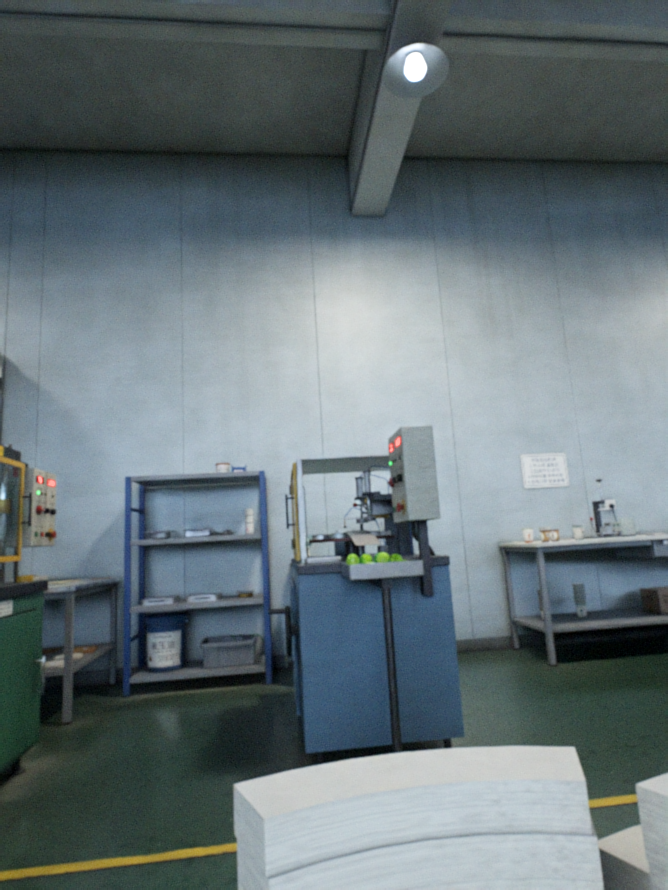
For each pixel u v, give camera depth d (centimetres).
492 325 510.2
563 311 520.7
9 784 242.9
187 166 506.2
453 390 494.6
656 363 521.4
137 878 167.1
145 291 480.6
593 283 529.6
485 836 50.0
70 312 470.2
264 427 470.3
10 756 233.1
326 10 327.2
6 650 233.2
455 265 517.3
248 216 503.7
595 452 498.5
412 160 532.6
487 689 344.3
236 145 503.3
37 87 428.5
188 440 461.4
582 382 509.6
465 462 483.7
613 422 505.7
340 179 520.6
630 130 514.6
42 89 430.6
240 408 471.0
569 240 535.3
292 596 282.2
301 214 509.8
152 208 495.1
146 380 466.7
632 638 469.7
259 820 47.4
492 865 49.6
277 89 444.0
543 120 495.3
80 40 391.6
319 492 465.3
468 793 50.9
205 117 468.4
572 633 466.4
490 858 49.7
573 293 525.3
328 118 477.8
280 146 507.9
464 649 454.5
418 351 497.8
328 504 464.3
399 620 244.6
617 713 286.6
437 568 250.5
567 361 511.8
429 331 502.4
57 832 197.9
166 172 502.9
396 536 323.3
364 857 48.5
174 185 501.4
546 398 502.9
